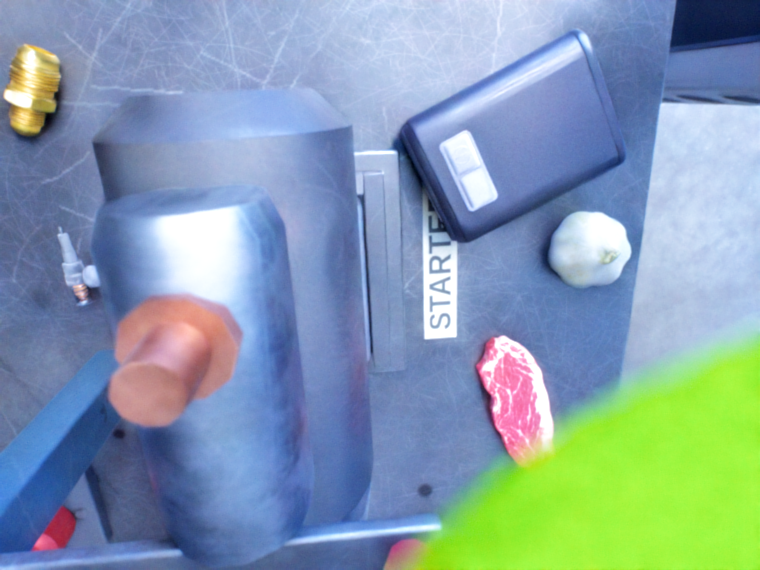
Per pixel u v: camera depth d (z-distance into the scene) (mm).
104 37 264
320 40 272
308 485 179
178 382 111
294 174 174
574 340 350
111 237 128
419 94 285
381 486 383
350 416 225
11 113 258
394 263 312
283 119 172
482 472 386
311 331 196
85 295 304
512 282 331
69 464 246
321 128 180
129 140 164
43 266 305
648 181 313
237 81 276
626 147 305
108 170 175
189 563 182
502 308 337
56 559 180
